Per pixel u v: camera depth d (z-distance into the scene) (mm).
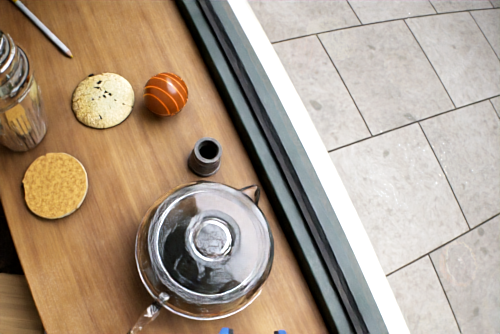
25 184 544
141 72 627
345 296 593
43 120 535
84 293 550
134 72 625
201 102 638
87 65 611
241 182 627
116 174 590
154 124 616
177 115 626
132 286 566
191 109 632
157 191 598
